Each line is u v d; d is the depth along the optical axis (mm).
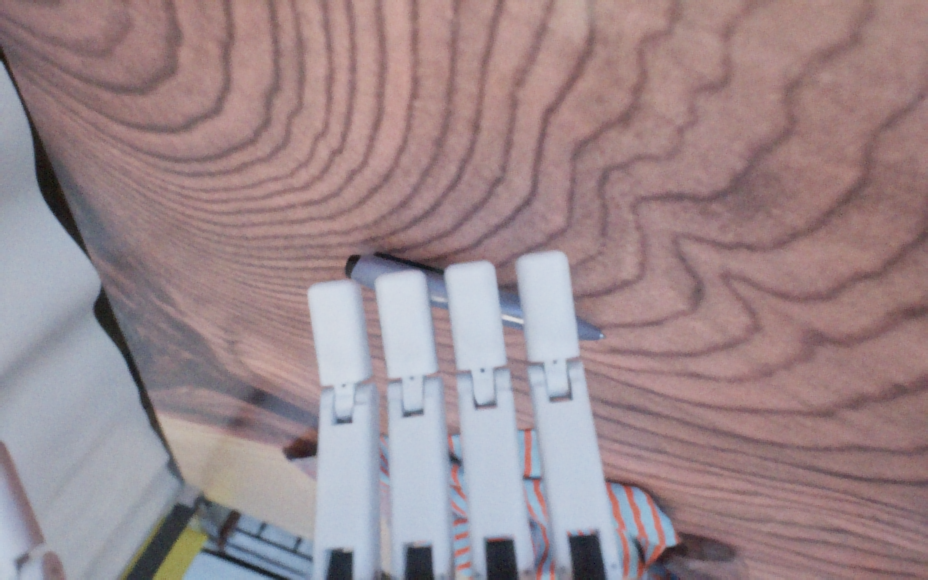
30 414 339
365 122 170
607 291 196
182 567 1371
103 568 634
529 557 109
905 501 244
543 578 391
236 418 447
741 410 228
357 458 122
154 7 160
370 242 215
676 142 144
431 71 149
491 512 112
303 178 198
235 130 189
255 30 156
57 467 396
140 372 429
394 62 150
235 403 418
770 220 153
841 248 153
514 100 148
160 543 710
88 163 231
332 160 187
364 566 113
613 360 227
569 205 171
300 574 2895
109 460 490
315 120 175
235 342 329
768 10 115
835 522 278
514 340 238
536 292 122
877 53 115
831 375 195
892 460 223
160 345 370
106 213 258
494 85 147
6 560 102
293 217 217
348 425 126
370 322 263
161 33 167
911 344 173
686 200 157
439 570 109
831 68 119
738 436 244
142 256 280
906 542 272
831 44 116
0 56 291
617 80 136
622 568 378
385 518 527
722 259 169
